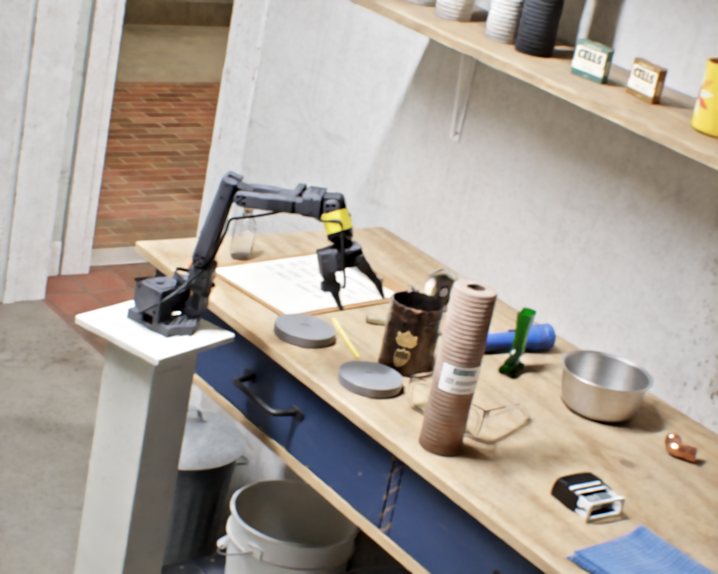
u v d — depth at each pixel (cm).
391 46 310.4
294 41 335.9
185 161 624.5
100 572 254.3
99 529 252.5
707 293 252.3
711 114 226.8
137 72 735.3
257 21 344.1
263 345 252.9
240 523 287.9
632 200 263.5
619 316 267.7
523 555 208.1
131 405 242.8
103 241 527.4
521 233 285.2
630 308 265.6
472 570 221.5
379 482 236.9
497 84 287.2
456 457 227.0
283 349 250.8
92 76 471.7
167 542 339.4
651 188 260.0
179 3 834.7
